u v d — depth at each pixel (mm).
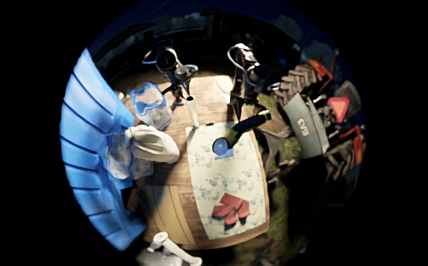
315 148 389
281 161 670
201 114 610
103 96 182
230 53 2542
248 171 482
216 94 697
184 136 539
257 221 331
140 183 382
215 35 3056
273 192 885
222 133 566
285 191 881
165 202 362
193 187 425
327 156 374
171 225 290
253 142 559
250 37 2749
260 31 2087
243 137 566
